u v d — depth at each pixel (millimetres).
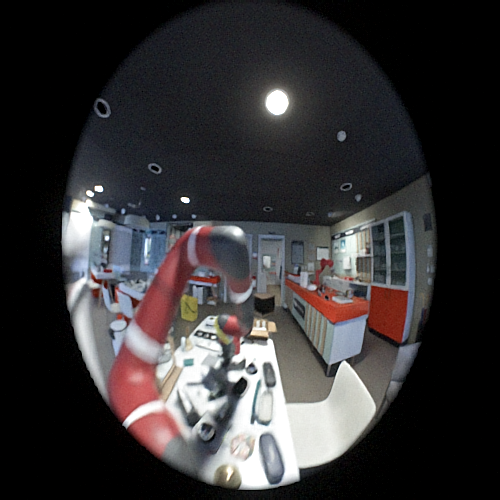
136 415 60
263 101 829
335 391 467
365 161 1097
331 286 3318
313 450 230
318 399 820
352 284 2485
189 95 723
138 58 263
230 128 1112
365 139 827
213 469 117
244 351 805
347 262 2981
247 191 2413
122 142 876
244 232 4354
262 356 754
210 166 1699
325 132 982
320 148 1201
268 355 763
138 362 140
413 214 882
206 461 138
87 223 1819
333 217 3262
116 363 108
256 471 125
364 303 1078
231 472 108
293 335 2239
